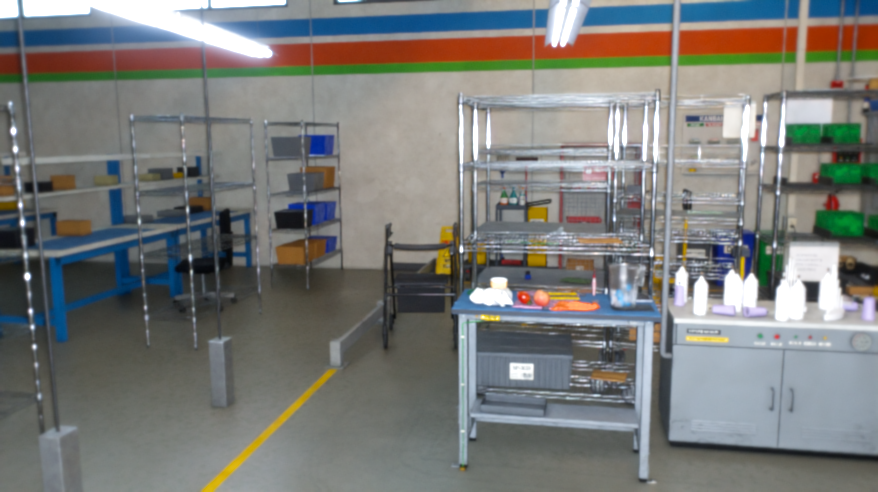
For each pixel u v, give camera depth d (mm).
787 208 6227
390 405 4487
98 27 9390
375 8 8665
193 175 8889
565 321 3418
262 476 3553
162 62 9293
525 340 4245
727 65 8014
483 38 8475
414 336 6048
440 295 5695
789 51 7872
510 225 4999
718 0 7932
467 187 8780
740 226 4356
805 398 3637
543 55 8374
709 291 7716
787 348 3617
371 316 6087
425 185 8876
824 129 4479
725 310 3748
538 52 8379
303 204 8137
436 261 8996
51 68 9609
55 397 3045
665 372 3999
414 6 8573
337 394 4687
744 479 3485
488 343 4189
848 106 7844
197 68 9214
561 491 3380
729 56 7995
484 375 4050
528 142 8558
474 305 3513
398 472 3585
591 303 3537
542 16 8310
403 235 9027
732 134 4712
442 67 8617
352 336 5567
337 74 8876
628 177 8399
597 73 8291
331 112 8965
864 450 3620
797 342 3603
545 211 8141
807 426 3656
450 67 8599
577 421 3603
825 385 3609
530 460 3707
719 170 8185
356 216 9107
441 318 6645
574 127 8431
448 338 5979
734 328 3652
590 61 8284
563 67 8351
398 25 8642
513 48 8426
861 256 8047
